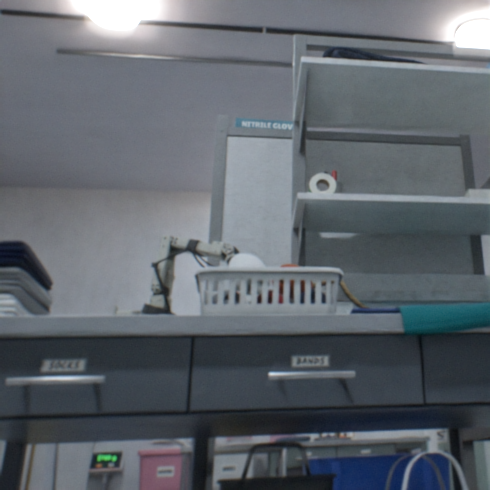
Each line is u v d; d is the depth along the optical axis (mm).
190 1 3739
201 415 1208
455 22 4024
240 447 3400
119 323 1195
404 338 1306
